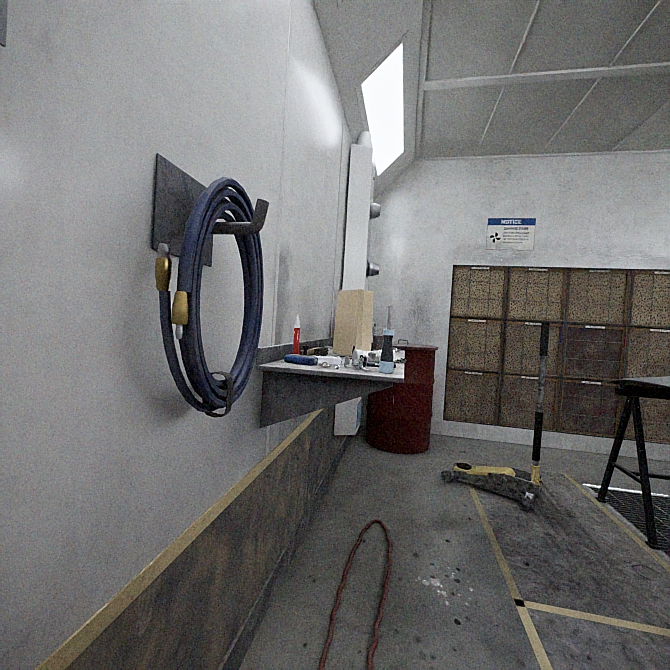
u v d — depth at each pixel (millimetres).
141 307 576
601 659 1121
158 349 622
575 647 1159
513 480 2133
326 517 1848
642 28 1856
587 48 2005
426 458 2774
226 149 804
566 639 1188
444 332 3408
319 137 1562
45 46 405
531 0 1738
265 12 957
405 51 1984
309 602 1281
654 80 2220
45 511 439
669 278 3052
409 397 2823
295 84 1221
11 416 393
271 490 1225
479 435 3350
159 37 578
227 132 804
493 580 1452
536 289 3263
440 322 3415
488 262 3325
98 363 502
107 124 492
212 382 610
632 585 1470
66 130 435
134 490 586
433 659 1089
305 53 1305
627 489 2418
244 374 731
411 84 2309
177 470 698
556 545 1720
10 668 409
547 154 3186
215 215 588
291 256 1292
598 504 2171
